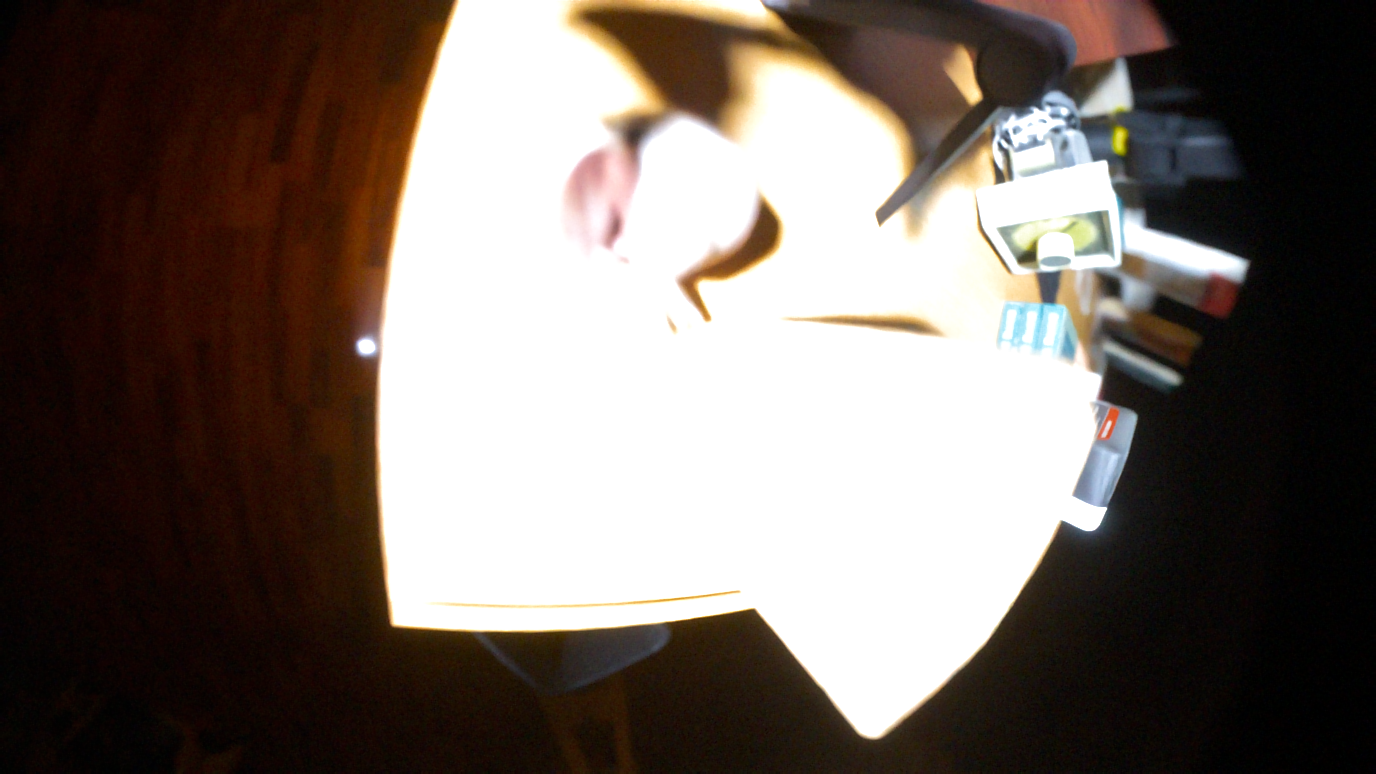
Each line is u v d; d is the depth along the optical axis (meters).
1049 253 0.103
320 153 0.615
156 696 0.962
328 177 0.642
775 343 0.118
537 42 0.078
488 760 1.496
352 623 1.039
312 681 1.094
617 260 0.093
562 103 0.088
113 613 0.792
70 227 0.417
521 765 1.575
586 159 0.067
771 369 0.120
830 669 0.077
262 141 0.559
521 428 0.120
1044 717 1.721
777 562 0.107
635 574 0.151
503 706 1.331
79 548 0.684
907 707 0.058
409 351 0.104
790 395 0.110
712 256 0.076
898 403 0.071
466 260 0.099
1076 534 1.313
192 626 0.903
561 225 0.077
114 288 0.538
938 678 0.059
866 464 0.080
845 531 0.083
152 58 0.338
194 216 0.567
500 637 0.574
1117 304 0.248
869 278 0.131
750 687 1.778
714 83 0.092
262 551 0.890
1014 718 2.113
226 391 0.733
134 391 0.643
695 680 1.571
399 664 1.138
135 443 0.683
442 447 0.116
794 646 0.092
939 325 0.153
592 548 0.142
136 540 0.758
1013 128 0.093
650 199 0.059
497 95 0.083
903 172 0.117
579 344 0.115
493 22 0.073
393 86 0.597
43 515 0.597
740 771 2.582
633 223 0.065
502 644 0.566
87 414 0.600
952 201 0.129
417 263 0.096
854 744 1.695
